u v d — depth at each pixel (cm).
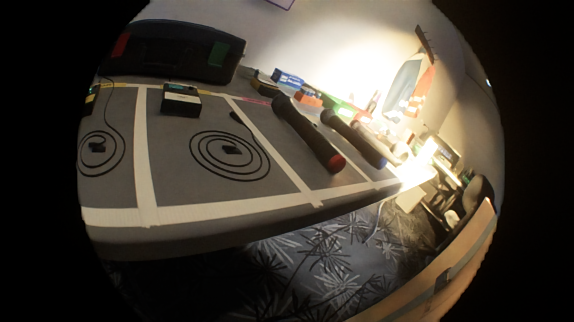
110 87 25.3
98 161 14.5
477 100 307.4
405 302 41.8
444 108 328.8
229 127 34.0
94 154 14.5
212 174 23.1
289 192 27.2
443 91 267.1
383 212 205.7
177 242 15.4
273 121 45.3
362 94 149.4
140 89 30.1
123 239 11.5
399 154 65.8
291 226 25.9
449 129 380.1
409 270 142.0
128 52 28.1
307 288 97.4
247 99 49.7
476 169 326.6
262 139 35.8
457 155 227.1
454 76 268.4
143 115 24.8
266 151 33.2
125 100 25.1
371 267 129.7
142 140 21.0
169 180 19.0
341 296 100.1
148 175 17.8
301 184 30.0
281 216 23.2
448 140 383.8
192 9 55.3
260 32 79.3
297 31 88.1
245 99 49.1
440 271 37.9
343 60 116.5
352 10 92.5
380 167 51.5
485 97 281.0
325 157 37.3
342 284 108.1
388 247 158.0
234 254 96.5
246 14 69.7
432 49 166.3
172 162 21.2
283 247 114.9
